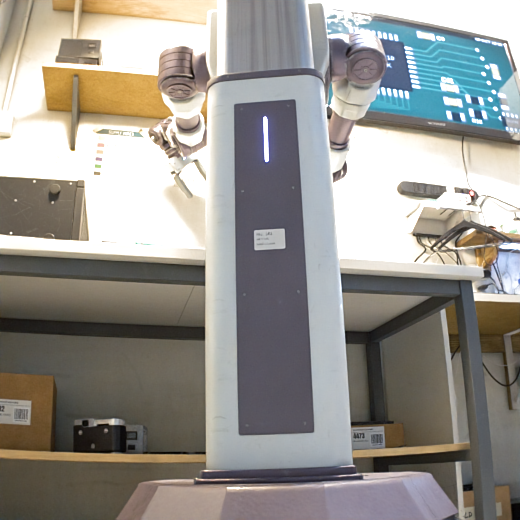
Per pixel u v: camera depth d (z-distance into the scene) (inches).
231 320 32.43
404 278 56.22
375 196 89.47
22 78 81.33
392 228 88.27
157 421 70.23
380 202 89.33
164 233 78.78
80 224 51.75
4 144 77.19
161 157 82.55
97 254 48.13
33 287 56.31
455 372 82.73
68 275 48.29
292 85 37.34
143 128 83.43
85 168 79.06
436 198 92.01
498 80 102.19
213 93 38.02
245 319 32.28
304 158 35.40
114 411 69.32
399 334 76.09
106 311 65.47
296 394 30.63
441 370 65.16
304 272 32.87
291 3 40.62
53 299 60.46
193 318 69.32
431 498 29.80
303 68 37.64
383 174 91.32
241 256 33.56
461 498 59.21
